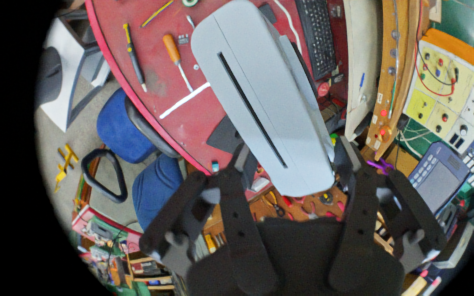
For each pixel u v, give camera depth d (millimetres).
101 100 647
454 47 159
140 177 593
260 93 71
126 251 464
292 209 777
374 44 388
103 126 456
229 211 50
